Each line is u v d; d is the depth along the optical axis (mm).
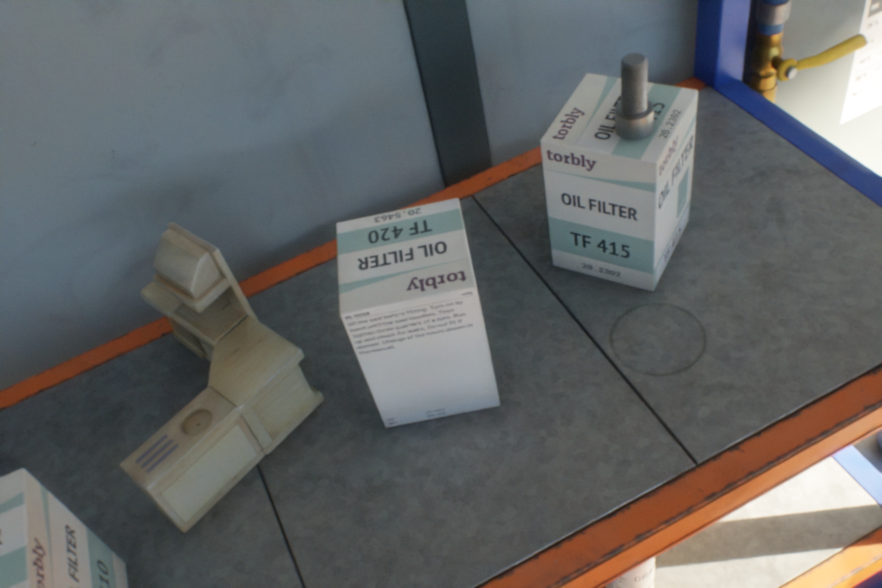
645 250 719
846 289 718
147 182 774
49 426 773
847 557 964
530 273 796
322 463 695
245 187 824
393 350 631
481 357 650
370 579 620
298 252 906
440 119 870
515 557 612
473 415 700
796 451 630
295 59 760
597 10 873
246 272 893
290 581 629
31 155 711
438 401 686
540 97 915
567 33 875
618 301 754
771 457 629
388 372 650
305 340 789
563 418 683
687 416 664
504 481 654
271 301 831
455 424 697
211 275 677
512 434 681
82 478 727
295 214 872
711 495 617
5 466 751
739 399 666
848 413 642
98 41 675
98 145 731
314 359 771
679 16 928
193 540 667
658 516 614
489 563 612
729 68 923
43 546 534
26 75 668
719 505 631
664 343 714
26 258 770
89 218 772
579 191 706
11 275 775
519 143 945
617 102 701
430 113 861
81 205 760
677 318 729
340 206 891
